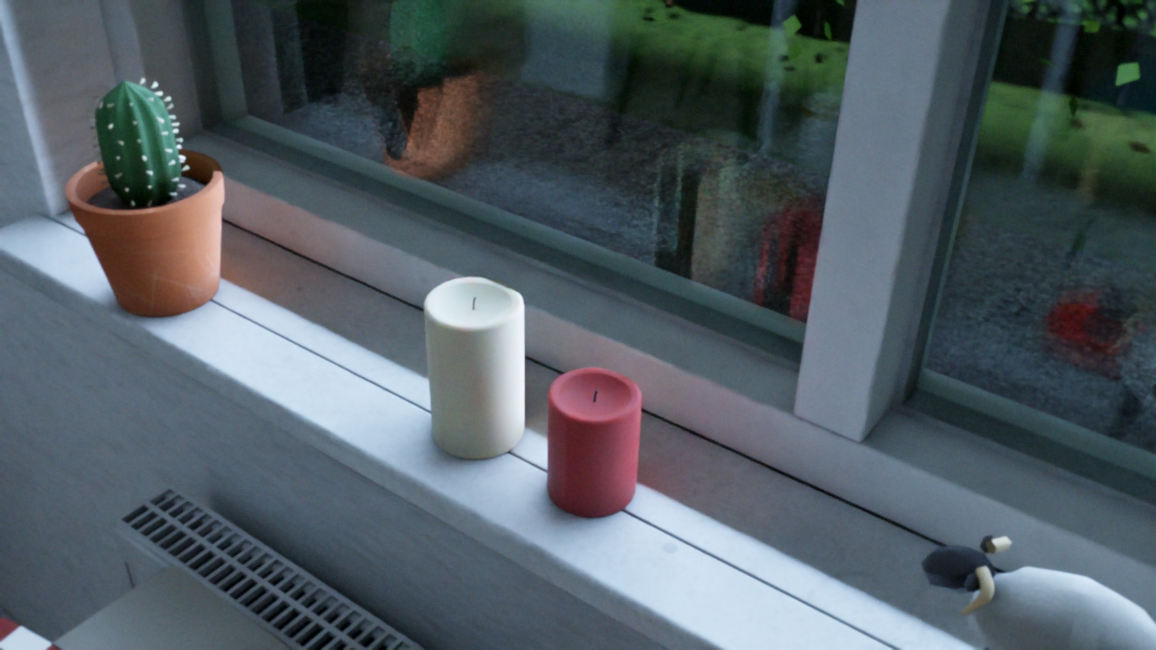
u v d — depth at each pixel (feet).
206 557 3.319
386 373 2.820
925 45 1.896
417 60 13.310
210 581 3.232
